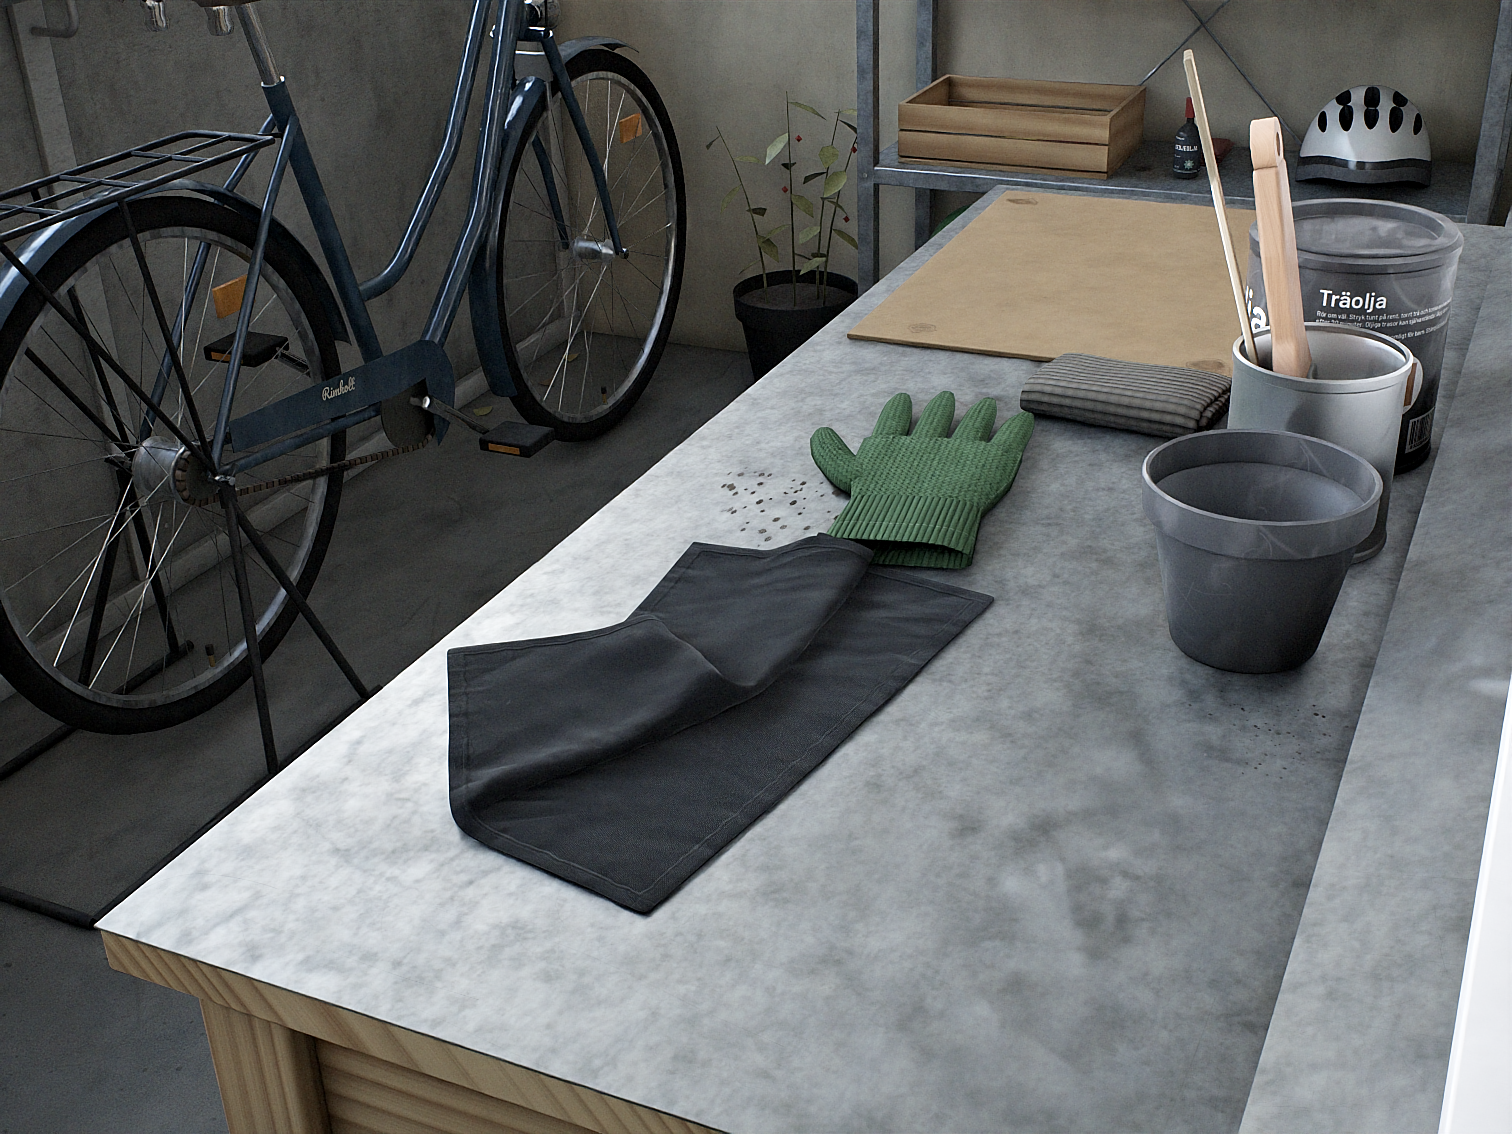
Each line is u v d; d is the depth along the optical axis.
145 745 2.354
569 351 3.655
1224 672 0.799
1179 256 1.332
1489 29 2.772
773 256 3.218
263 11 2.739
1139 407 1.030
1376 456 0.865
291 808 0.729
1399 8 2.814
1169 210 1.441
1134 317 1.214
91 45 2.440
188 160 2.137
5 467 2.426
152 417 2.267
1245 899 0.654
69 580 2.568
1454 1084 0.412
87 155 2.466
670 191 3.337
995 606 0.862
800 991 0.618
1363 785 0.634
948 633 0.836
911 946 0.637
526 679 0.812
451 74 3.215
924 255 1.369
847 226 3.393
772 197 3.436
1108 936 0.638
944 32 3.147
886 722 0.771
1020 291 1.272
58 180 2.076
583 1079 0.583
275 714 2.412
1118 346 1.165
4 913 2.042
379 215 3.090
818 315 3.212
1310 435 0.855
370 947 0.647
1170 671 0.801
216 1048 0.703
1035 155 2.870
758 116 3.374
